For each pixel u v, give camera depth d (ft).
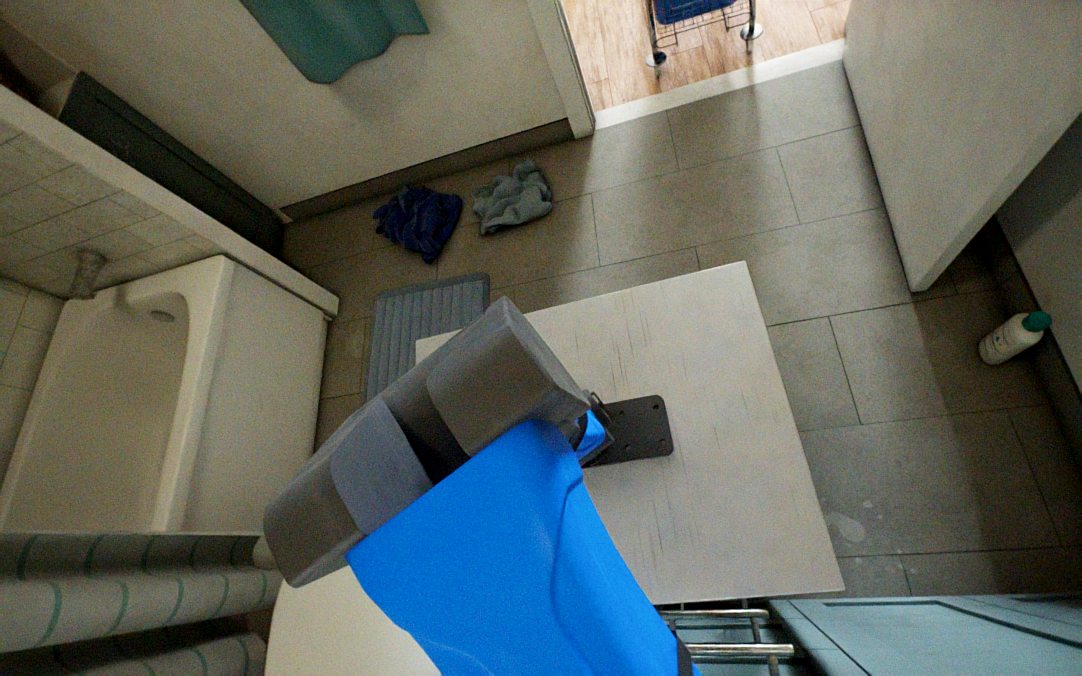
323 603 3.275
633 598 0.447
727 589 1.576
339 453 0.464
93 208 4.082
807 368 4.182
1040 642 1.939
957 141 3.171
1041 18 2.314
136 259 4.810
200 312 4.566
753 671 1.822
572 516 0.409
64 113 4.516
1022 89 2.524
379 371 5.631
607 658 0.371
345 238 6.656
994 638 2.072
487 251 5.763
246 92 5.119
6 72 4.654
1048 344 3.453
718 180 5.082
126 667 3.098
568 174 5.760
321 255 6.701
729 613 2.182
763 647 1.501
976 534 3.435
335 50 4.377
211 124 5.475
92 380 5.343
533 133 5.829
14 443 4.851
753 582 1.559
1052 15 2.235
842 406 3.994
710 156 5.211
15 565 2.836
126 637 3.402
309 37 4.152
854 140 4.739
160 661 3.274
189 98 5.146
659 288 2.015
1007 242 3.722
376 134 5.749
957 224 3.277
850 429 3.918
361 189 6.578
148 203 4.104
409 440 0.625
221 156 5.924
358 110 5.416
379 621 3.104
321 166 6.179
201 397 4.271
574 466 0.501
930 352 3.914
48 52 4.512
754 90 5.313
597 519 0.508
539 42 4.780
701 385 1.826
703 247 4.882
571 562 0.390
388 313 5.881
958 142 3.161
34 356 5.125
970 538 3.438
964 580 3.372
